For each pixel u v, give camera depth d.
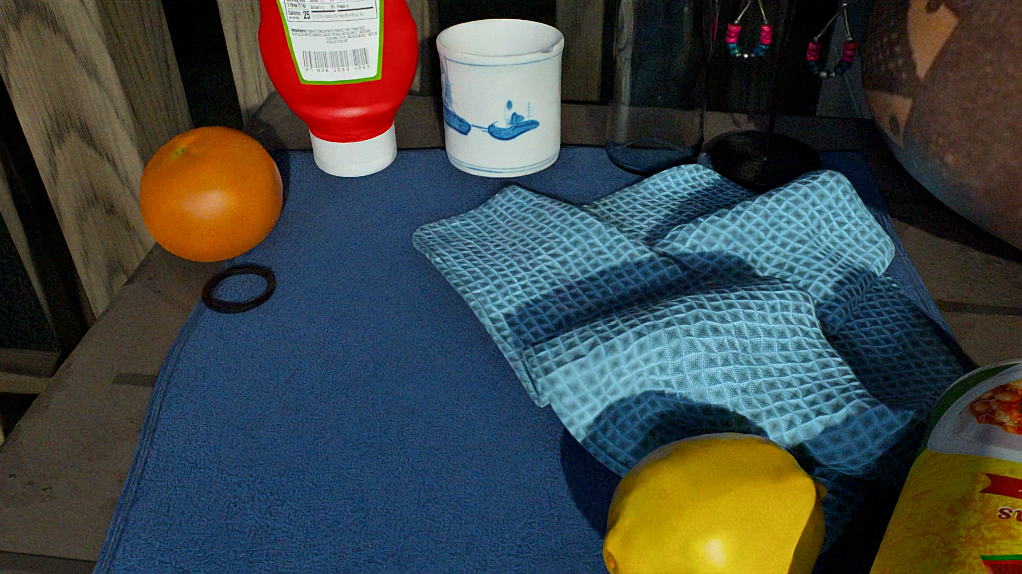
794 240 0.389
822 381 0.300
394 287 0.402
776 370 0.303
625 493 0.260
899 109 0.351
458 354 0.367
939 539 0.217
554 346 0.314
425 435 0.332
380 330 0.379
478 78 0.436
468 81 0.439
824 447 0.285
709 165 0.482
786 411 0.292
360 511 0.305
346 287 0.402
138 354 0.370
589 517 0.303
